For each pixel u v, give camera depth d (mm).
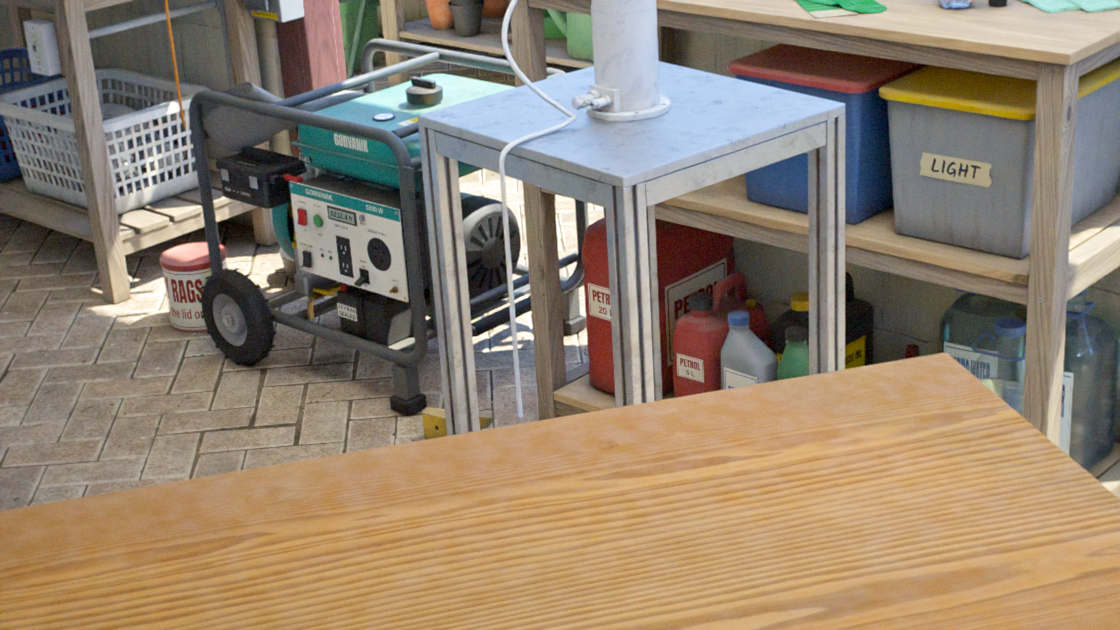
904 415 1376
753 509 1254
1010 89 2811
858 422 1370
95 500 1326
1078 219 2940
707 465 1319
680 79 2782
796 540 1211
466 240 3744
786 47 3130
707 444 1350
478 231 3765
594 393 3565
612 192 2379
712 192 3202
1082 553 1173
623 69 2574
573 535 1235
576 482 1307
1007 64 2661
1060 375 2812
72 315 4359
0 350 4178
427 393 3825
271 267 4583
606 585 1171
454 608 1156
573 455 1347
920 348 3491
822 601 1138
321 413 3756
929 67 2951
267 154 3894
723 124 2545
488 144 2564
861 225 2999
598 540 1226
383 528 1260
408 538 1245
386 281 3641
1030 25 2734
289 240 4063
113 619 1169
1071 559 1167
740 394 1428
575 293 4048
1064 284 2751
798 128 2553
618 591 1164
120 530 1280
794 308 3328
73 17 4141
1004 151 2749
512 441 1375
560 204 4910
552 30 5805
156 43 4899
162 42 4878
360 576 1201
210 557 1237
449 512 1276
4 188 4809
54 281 4582
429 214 2737
